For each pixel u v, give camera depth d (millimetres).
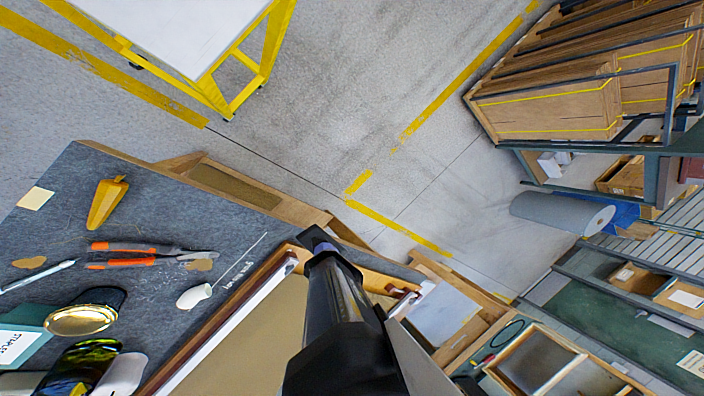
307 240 371
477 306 3225
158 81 906
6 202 897
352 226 1645
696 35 883
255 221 443
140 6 266
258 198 1085
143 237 379
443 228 2077
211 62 313
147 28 276
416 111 1417
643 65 995
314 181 1367
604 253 3288
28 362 400
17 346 336
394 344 69
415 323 2726
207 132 1047
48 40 758
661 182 1267
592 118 1146
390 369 66
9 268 330
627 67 1033
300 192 1365
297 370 68
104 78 846
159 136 987
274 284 456
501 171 2023
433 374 51
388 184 1596
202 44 301
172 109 962
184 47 295
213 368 518
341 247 363
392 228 1816
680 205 3055
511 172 2087
